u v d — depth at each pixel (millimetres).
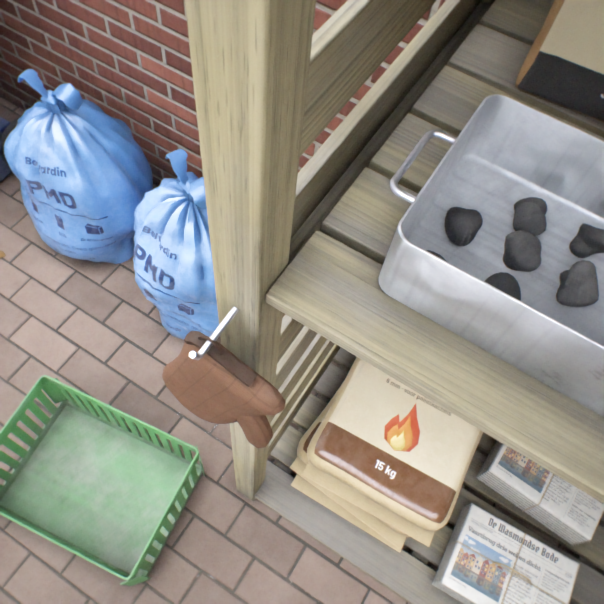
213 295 1553
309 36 378
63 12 1690
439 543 1565
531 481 1554
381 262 650
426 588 1509
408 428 1385
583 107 757
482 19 859
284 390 1225
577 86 740
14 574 1522
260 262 541
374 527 1420
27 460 1652
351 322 596
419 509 1300
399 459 1348
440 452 1363
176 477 1663
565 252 654
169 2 1422
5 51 2047
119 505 1616
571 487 1553
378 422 1386
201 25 349
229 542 1594
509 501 1632
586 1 659
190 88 1629
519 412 561
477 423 560
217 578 1549
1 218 2056
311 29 375
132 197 1742
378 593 1561
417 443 1369
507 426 553
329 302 605
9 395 1749
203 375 674
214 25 343
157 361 1837
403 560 1538
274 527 1621
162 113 1798
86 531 1578
